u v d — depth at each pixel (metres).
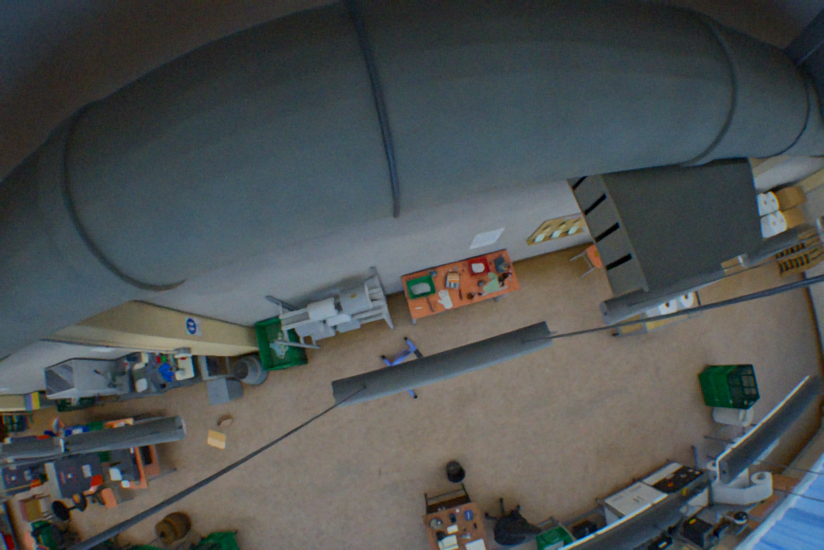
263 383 4.038
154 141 0.294
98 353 2.796
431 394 4.020
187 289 2.071
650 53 0.329
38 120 0.486
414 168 0.400
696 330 4.153
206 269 0.492
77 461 2.281
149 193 0.320
